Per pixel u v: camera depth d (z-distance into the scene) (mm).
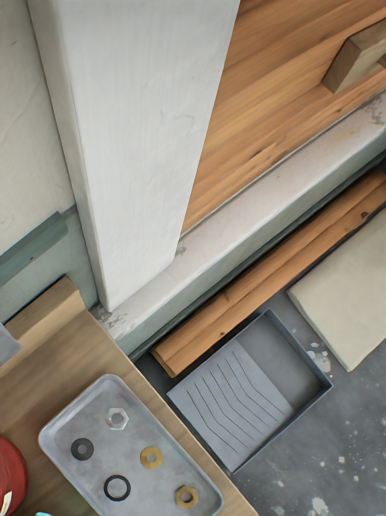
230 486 487
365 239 1399
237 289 1313
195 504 482
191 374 1350
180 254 602
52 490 487
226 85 312
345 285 1405
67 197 310
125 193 315
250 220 604
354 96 553
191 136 302
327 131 612
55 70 174
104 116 215
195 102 261
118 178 287
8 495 405
